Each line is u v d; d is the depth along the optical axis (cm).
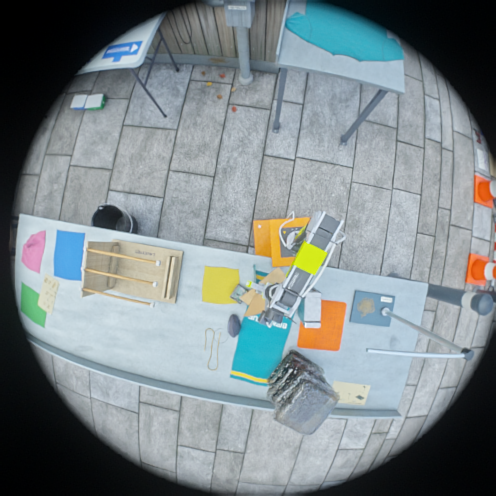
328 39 105.5
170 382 105.8
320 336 105.5
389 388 105.8
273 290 74.4
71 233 105.7
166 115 182.7
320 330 105.5
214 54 169.5
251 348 105.7
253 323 105.7
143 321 105.8
